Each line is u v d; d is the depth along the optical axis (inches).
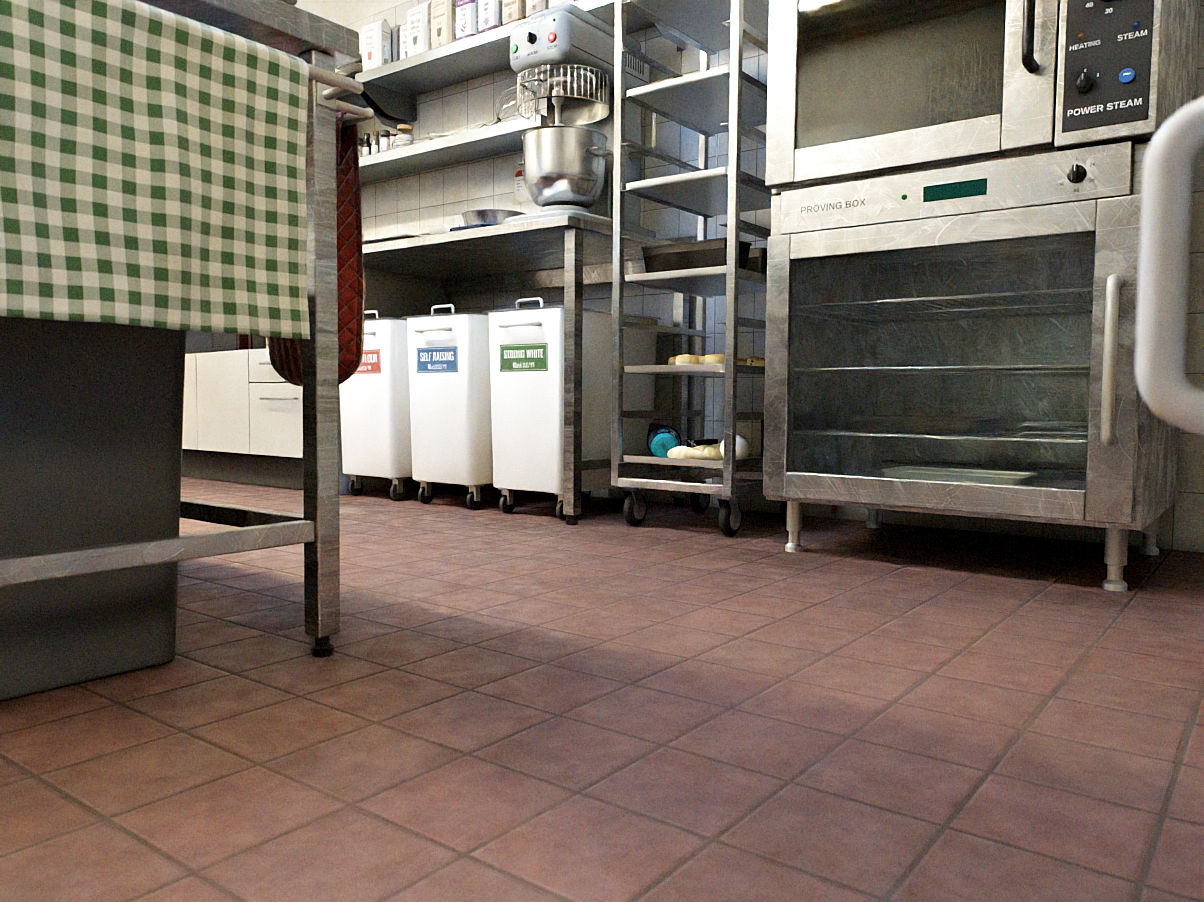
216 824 31.68
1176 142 15.89
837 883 28.12
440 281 149.54
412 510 117.71
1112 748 39.27
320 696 45.05
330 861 29.20
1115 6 67.21
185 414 156.25
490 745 38.88
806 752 38.41
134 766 36.56
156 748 38.40
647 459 101.37
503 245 115.82
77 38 37.19
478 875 28.40
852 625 59.90
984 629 59.22
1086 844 30.80
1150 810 33.41
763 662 51.35
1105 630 59.31
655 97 101.16
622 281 102.59
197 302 41.73
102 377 46.52
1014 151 72.66
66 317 37.44
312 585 51.40
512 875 28.41
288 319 45.18
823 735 40.35
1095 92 68.17
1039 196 71.31
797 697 45.42
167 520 49.70
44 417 44.56
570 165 110.33
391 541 92.70
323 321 50.61
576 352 104.10
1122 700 45.55
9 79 35.25
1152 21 65.86
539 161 111.03
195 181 41.03
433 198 154.38
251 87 43.26
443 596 67.54
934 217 76.45
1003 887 28.02
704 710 43.41
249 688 46.22
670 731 40.66
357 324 55.80
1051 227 70.45
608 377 113.38
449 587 70.71
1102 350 68.67
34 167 36.09
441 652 52.85
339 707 43.48
